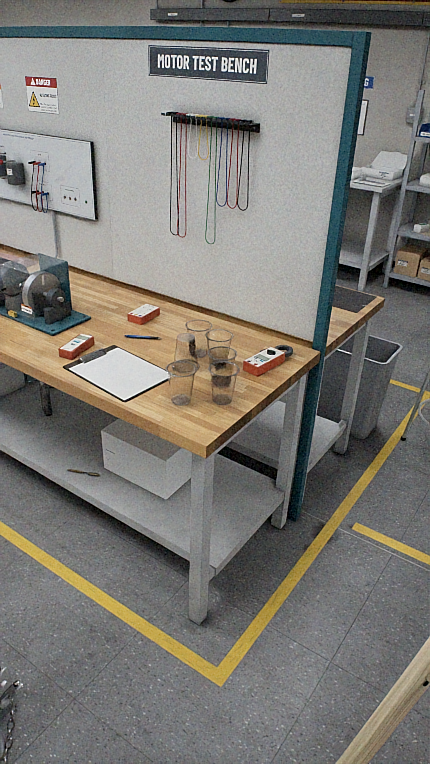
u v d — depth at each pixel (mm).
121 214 2396
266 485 2404
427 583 2256
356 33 1579
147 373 1890
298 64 1723
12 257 2838
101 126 2264
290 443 2242
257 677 1890
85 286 2542
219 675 1891
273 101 1817
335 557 2361
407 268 4954
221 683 1867
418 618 2111
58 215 2623
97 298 2429
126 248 2459
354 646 2003
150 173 2220
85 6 6228
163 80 2016
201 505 1752
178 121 2048
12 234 2879
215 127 1976
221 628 2050
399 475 2835
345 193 1802
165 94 2035
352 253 5192
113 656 1936
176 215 2232
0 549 2324
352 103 1667
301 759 1665
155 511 2245
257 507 2287
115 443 2340
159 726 1736
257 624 2069
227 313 2286
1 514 2497
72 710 1766
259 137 1897
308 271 2000
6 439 2605
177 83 1989
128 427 2383
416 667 814
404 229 4864
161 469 2239
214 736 1716
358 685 1875
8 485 2662
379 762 1661
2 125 2594
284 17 4971
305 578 2261
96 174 2384
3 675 1005
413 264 4909
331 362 2961
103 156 2322
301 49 1699
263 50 1766
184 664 1922
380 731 869
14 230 2856
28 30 2264
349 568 2312
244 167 1976
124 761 1641
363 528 2510
